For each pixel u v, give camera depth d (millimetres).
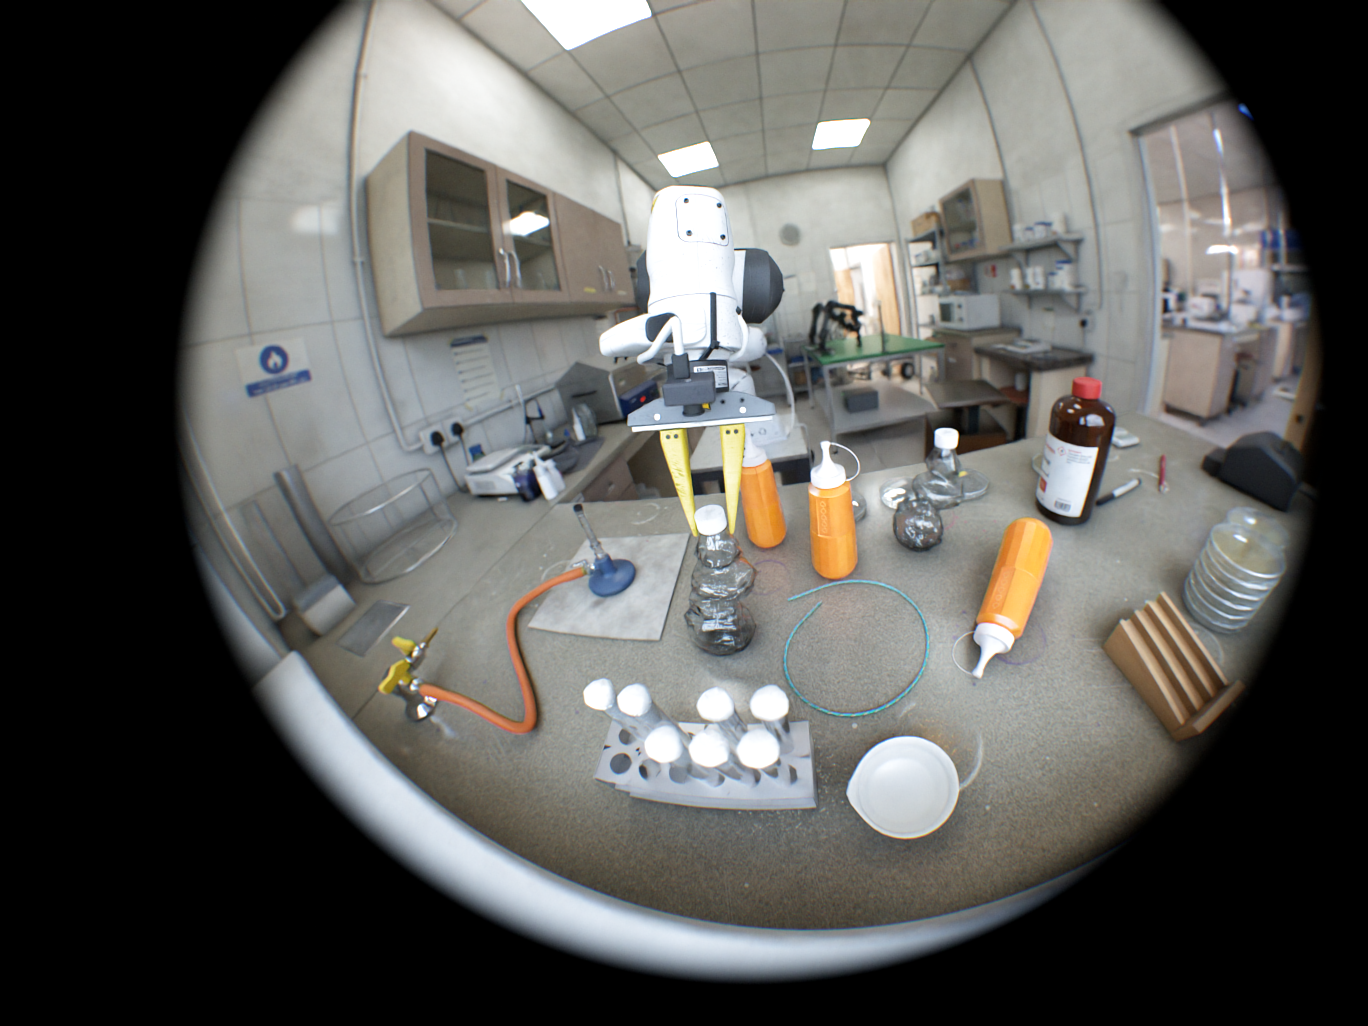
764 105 2209
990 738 144
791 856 99
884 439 2717
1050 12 588
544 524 631
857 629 303
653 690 261
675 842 112
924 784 128
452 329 962
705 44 1359
